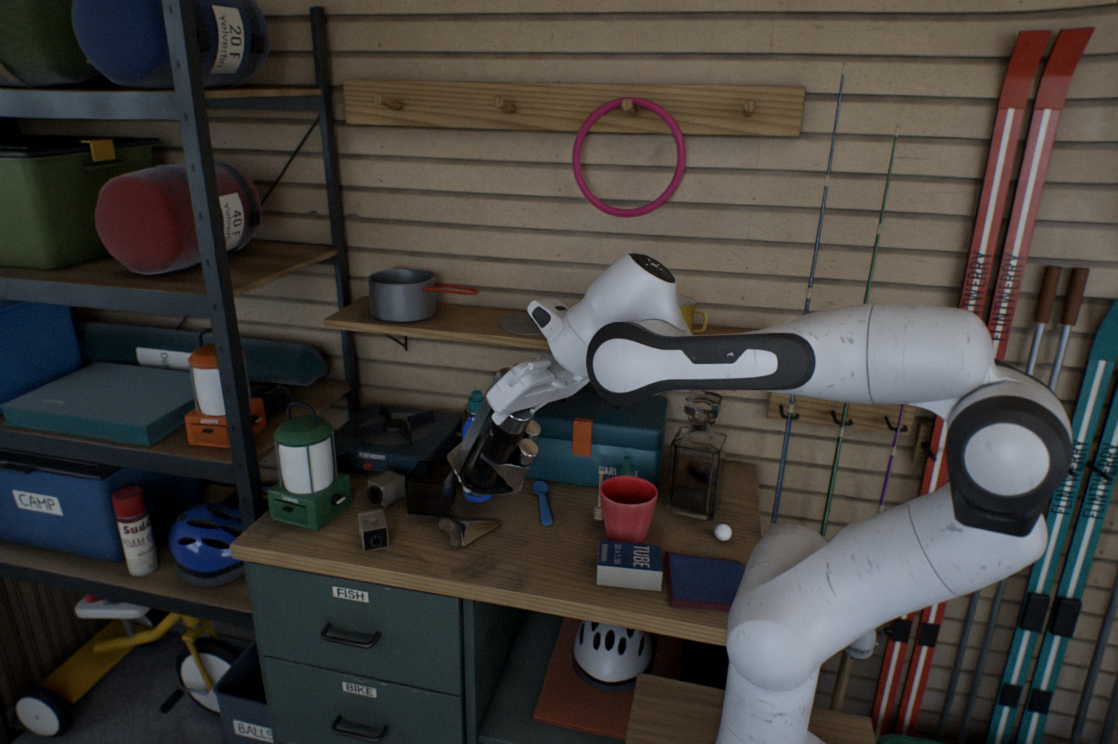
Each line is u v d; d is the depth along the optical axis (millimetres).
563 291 1635
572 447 1525
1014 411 661
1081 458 1455
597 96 1453
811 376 775
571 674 1544
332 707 1450
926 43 1306
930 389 745
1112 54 1255
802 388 785
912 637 1735
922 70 1325
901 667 1678
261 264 1529
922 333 737
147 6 1180
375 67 1566
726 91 1393
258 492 1467
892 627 1653
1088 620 1613
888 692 1705
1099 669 1649
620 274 921
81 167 1476
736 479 1597
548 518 1429
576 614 1219
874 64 1341
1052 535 1513
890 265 1455
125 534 1637
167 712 1905
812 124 1398
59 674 2047
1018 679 1622
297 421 1391
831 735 1126
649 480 1516
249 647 1889
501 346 1730
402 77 1557
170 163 1768
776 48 1366
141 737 1980
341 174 1669
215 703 2022
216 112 1689
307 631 1392
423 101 1541
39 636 2132
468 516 1446
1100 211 1331
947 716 1680
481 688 1408
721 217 1501
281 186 1722
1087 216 1337
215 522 1662
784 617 808
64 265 1479
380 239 1702
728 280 1544
